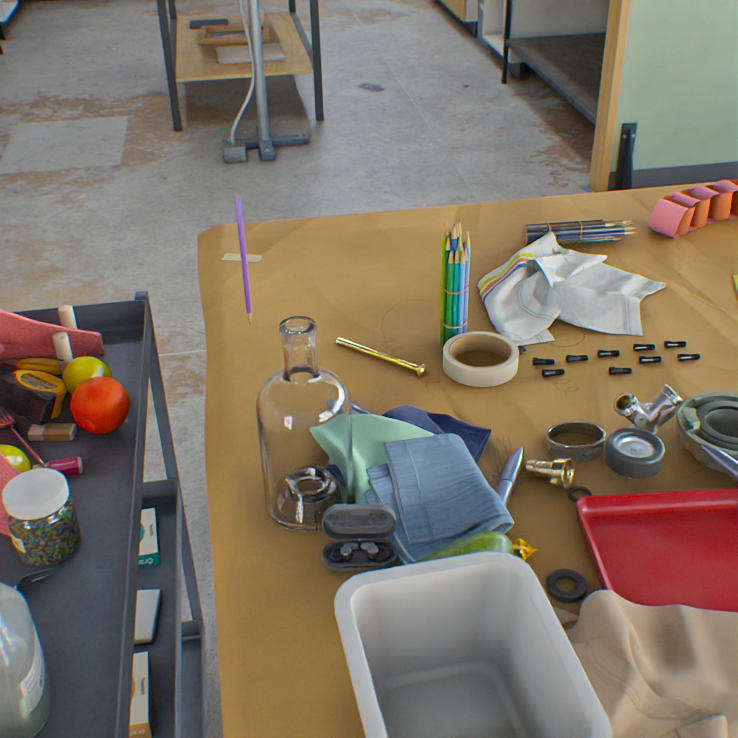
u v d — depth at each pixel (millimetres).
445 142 4457
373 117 4785
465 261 1158
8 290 3298
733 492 949
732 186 1519
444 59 5659
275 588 877
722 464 952
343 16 6640
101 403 1178
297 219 1573
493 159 4259
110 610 974
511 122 4677
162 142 4537
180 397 2725
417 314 1299
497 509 909
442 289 1186
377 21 6496
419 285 1370
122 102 5079
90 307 1428
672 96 3706
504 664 774
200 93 5187
